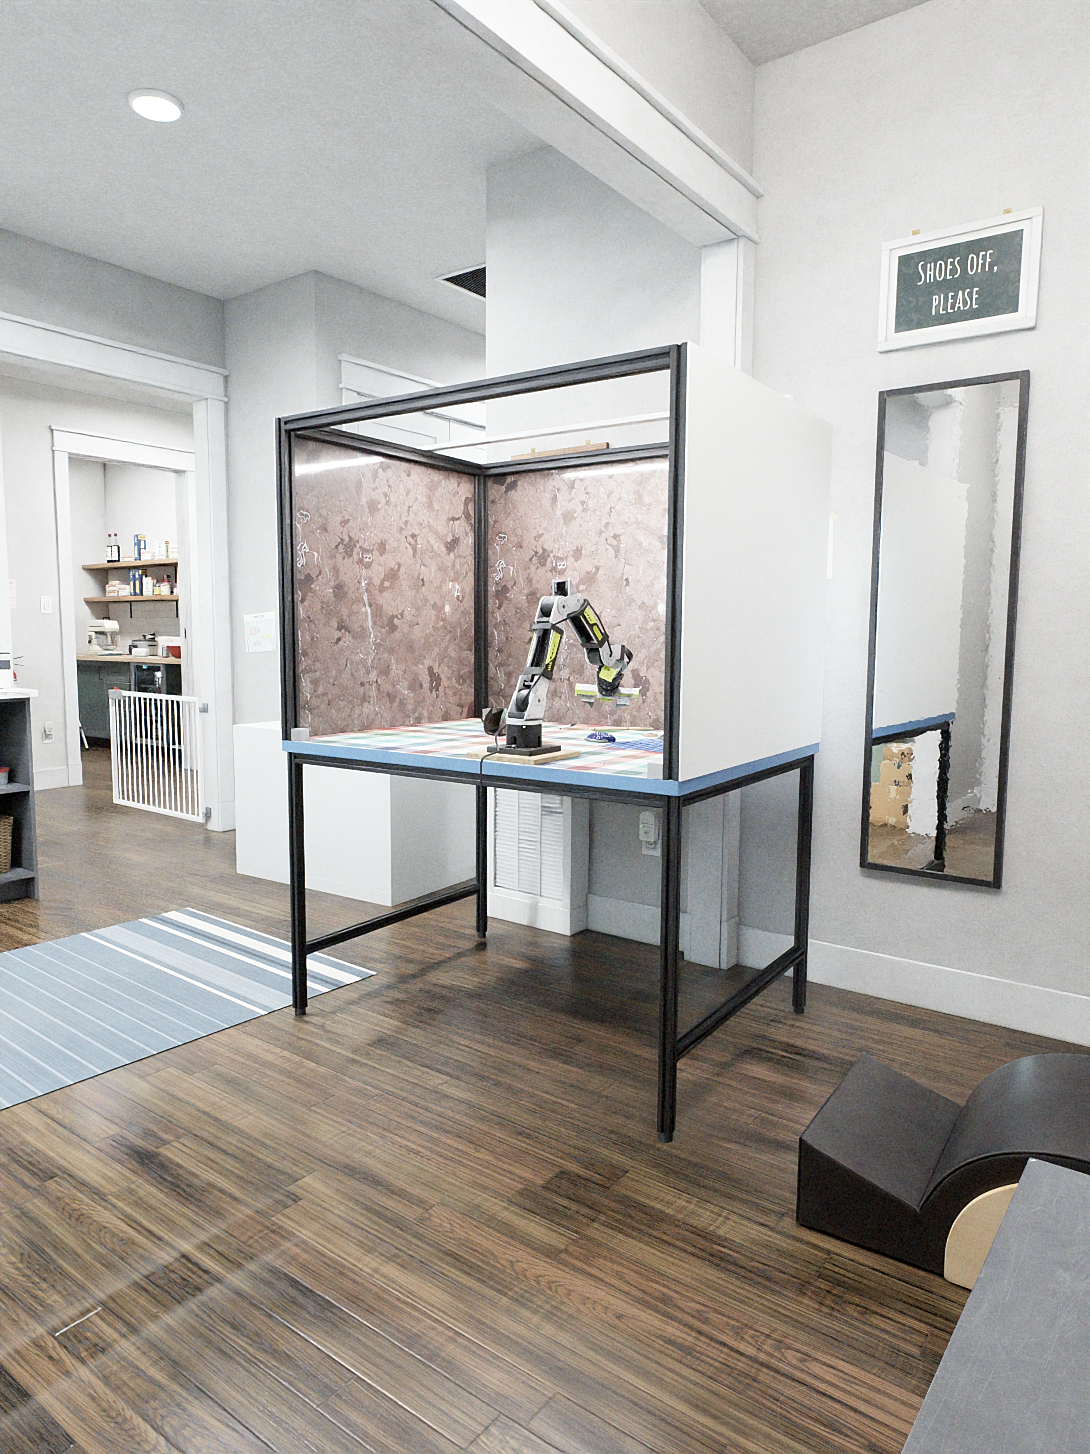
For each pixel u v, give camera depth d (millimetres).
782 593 2508
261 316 5116
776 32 2906
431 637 3331
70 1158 2098
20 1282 1699
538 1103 2355
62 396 6846
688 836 3453
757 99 3089
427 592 3299
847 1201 1813
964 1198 1693
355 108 3343
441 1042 2701
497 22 2055
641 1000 3018
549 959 3390
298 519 2808
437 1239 1826
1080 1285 1047
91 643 9476
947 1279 1709
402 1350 1544
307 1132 2212
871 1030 2800
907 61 2807
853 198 2930
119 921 3800
